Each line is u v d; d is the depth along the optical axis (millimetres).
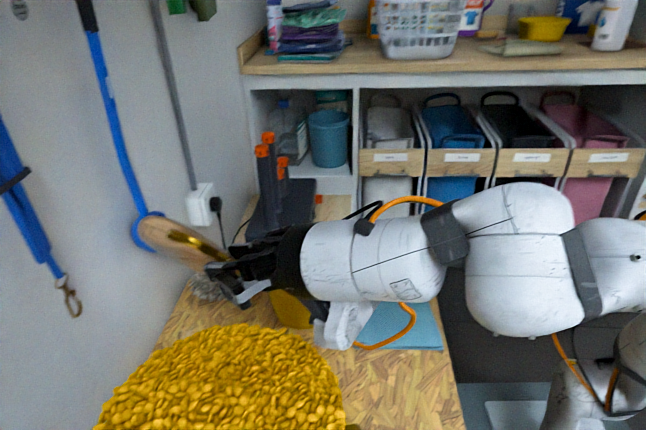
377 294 347
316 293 383
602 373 706
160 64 911
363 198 1924
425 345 856
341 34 1546
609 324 1632
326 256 362
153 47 879
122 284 773
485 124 1798
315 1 1953
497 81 1487
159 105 908
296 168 1803
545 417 801
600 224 315
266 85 1557
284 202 1427
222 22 1322
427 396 768
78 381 655
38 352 572
